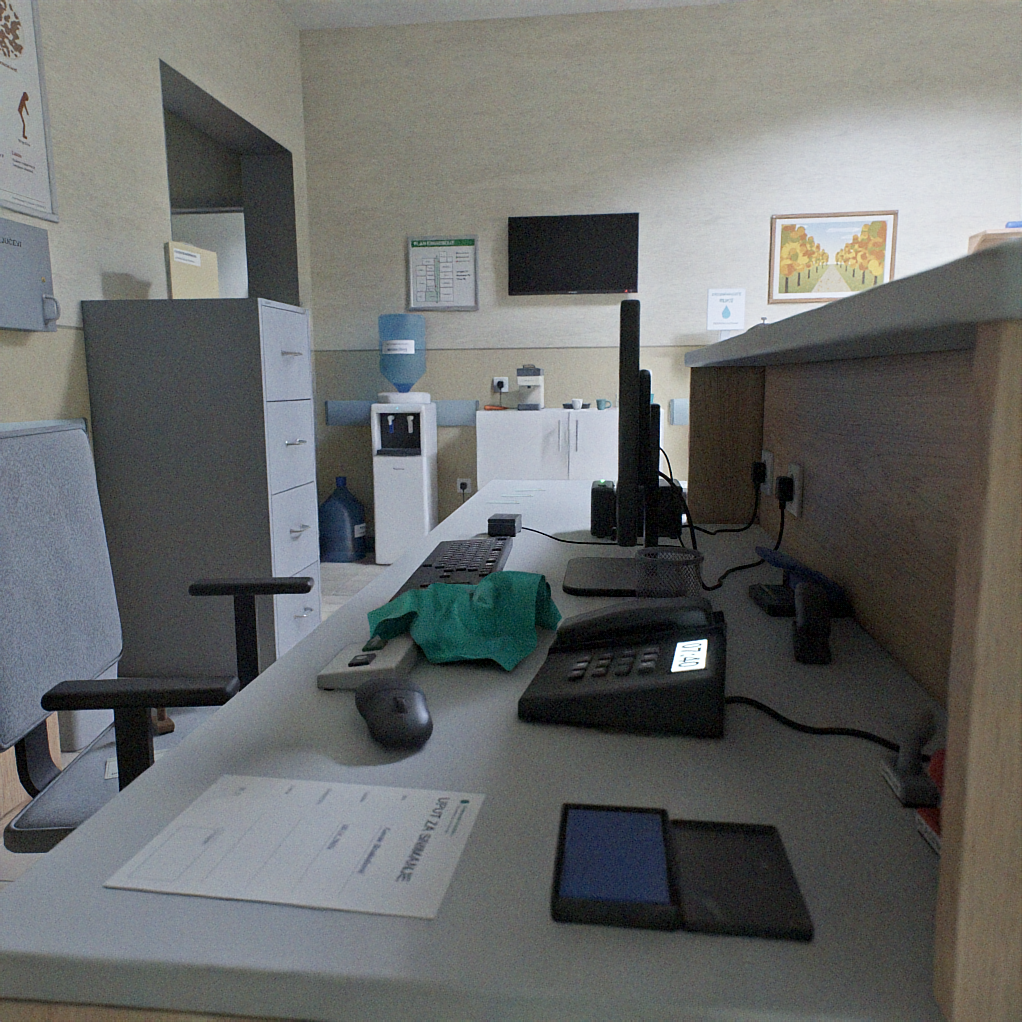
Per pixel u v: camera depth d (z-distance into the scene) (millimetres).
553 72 4683
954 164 4501
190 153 5001
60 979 466
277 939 474
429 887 518
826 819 597
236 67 4033
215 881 527
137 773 1086
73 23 2836
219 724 770
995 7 4375
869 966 450
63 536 1372
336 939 473
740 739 728
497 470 4600
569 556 1481
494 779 658
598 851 532
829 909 497
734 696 761
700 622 851
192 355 2845
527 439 4555
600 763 684
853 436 1103
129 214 3153
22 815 1192
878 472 998
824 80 4520
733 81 4575
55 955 466
